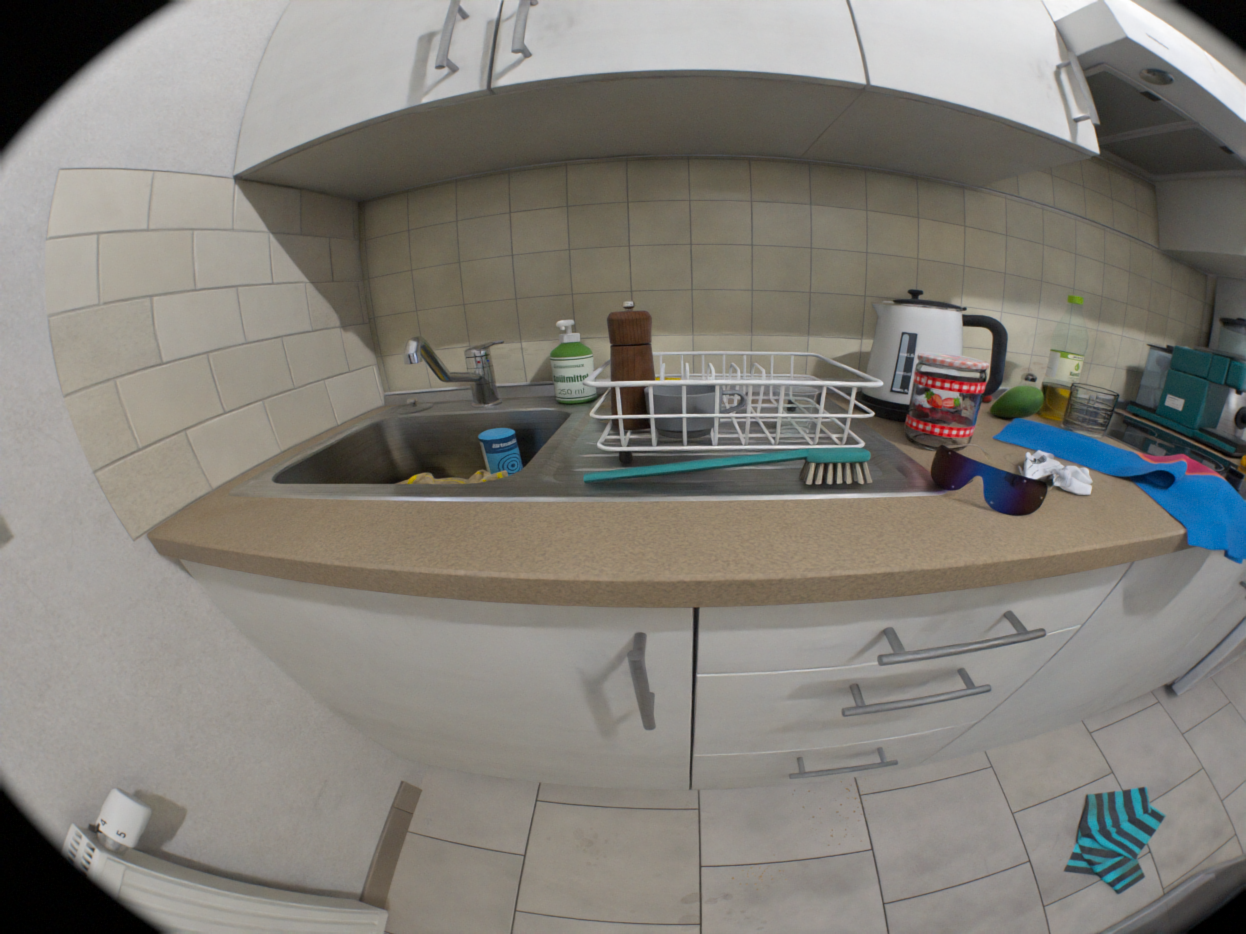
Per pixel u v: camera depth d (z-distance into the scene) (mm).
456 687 402
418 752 593
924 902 326
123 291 207
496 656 357
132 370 253
